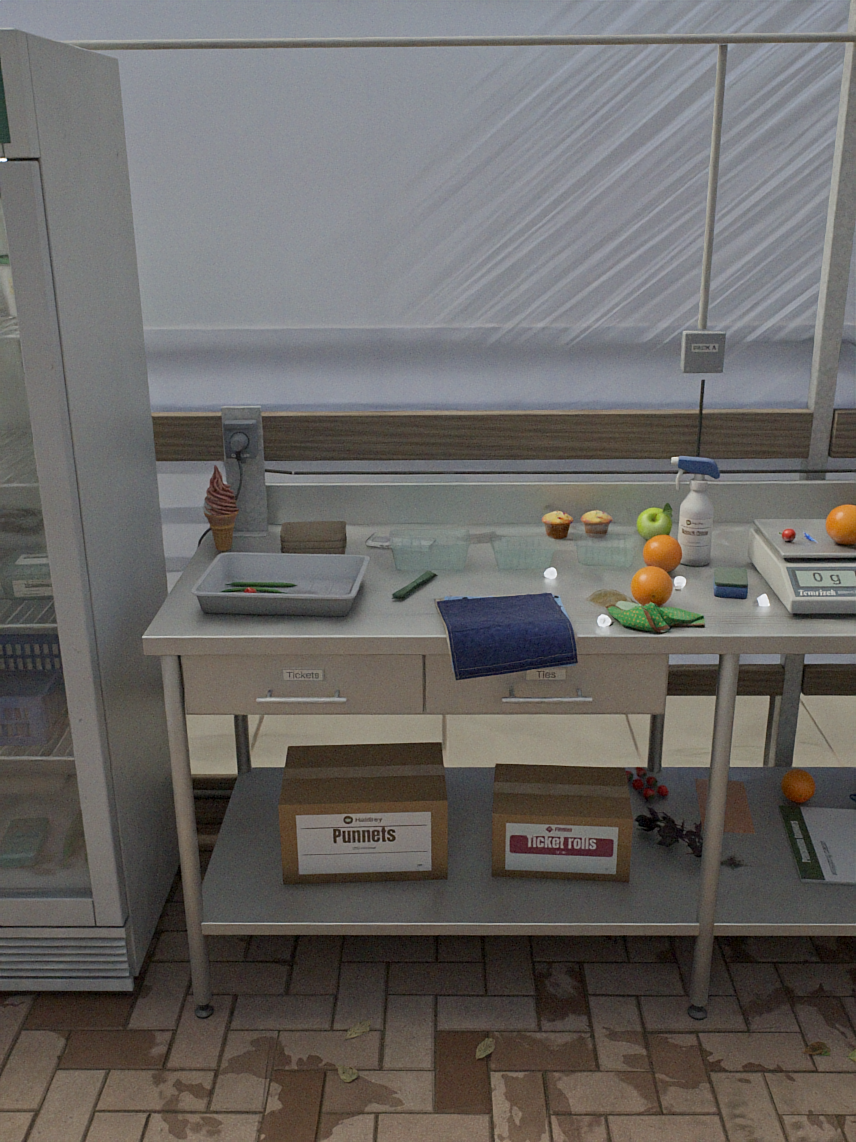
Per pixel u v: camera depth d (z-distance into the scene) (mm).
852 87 2457
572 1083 2264
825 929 2350
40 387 2019
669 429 2705
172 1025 2425
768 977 2550
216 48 2433
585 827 2445
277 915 2387
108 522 2313
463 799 2810
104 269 2291
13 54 1833
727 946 2650
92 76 2217
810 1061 2313
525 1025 2417
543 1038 2380
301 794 2458
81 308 2146
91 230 2208
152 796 2652
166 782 2785
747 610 2206
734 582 2260
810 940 2671
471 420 2704
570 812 2456
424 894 2451
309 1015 2449
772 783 2869
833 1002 2474
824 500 2709
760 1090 2243
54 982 2474
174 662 2156
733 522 2730
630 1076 2280
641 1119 2177
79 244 2135
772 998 2487
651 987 2524
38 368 2007
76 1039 2387
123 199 2428
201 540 2645
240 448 2537
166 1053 2349
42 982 2475
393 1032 2400
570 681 2159
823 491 2701
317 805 2422
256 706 2187
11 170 1894
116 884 2379
